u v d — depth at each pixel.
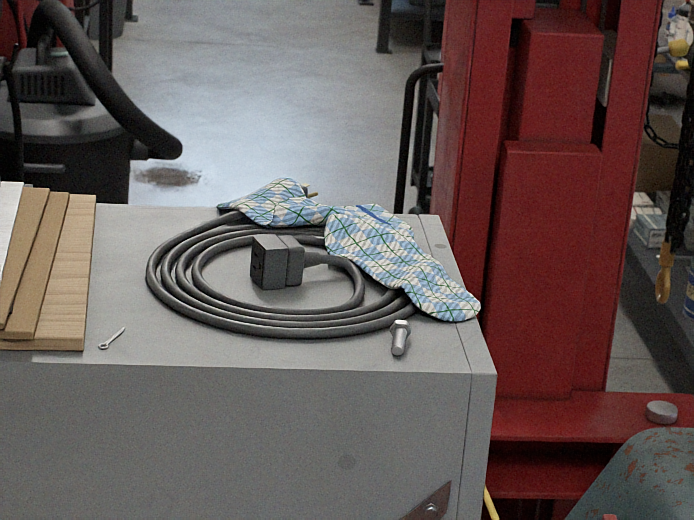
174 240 1.539
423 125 4.884
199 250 1.529
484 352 1.380
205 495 1.366
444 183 2.774
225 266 1.512
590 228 2.680
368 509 1.384
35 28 4.179
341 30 7.264
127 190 4.200
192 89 6.289
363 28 7.323
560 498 2.722
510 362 2.763
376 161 5.661
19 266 1.407
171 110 6.029
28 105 4.013
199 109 6.064
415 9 6.944
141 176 5.359
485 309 2.757
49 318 1.354
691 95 2.782
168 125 5.866
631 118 2.655
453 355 1.371
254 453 1.355
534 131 2.666
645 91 2.640
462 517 1.395
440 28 7.418
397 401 1.347
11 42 4.958
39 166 3.957
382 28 6.917
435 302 1.441
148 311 1.410
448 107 2.758
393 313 1.420
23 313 1.341
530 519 3.193
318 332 1.377
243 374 1.326
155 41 6.884
